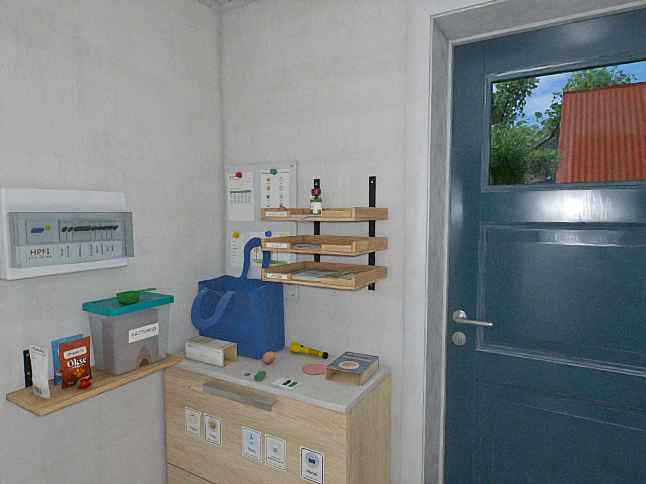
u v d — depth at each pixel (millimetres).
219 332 1665
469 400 1627
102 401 1422
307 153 1637
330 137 1580
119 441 1483
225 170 1846
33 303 1226
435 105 1423
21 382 1207
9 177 1160
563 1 1251
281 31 1657
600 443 1416
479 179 1548
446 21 1381
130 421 1518
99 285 1396
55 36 1247
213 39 1787
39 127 1220
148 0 1511
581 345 1426
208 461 1521
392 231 1481
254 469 1408
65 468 1325
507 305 1534
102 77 1376
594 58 1346
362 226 1539
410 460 1496
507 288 1529
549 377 1478
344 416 1211
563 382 1457
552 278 1453
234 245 1851
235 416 1435
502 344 1563
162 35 1567
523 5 1275
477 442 1632
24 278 1156
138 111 1494
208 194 1799
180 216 1674
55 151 1260
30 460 1236
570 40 1373
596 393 1409
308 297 1685
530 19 1368
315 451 1272
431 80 1374
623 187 1332
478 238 1565
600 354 1403
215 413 1484
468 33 1474
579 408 1447
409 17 1381
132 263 1499
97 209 1321
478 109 1532
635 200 1316
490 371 1579
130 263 1492
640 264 1324
